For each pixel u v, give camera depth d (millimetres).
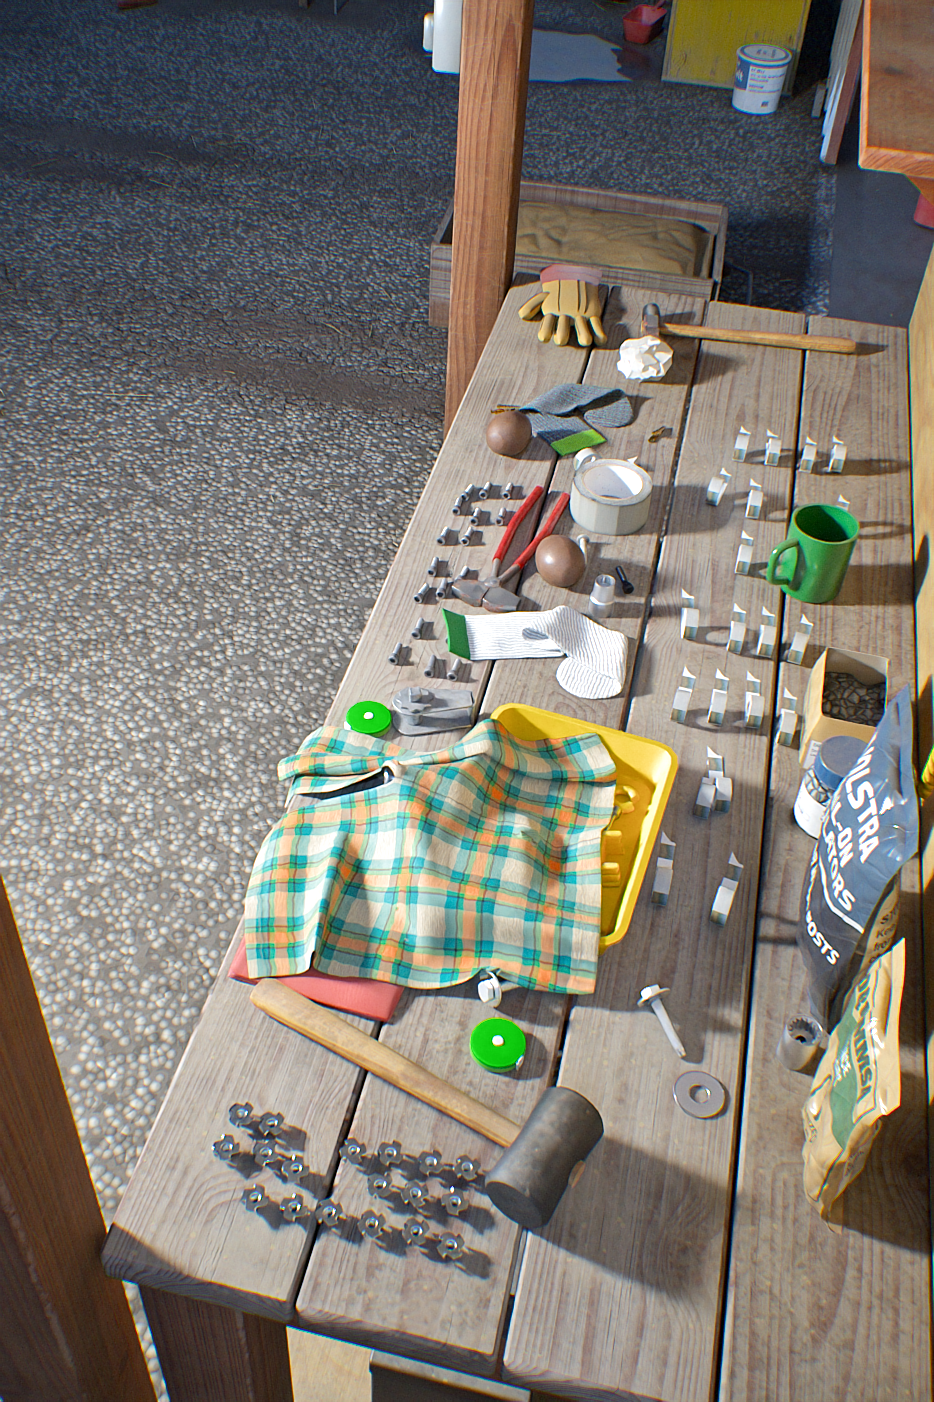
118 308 3800
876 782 1132
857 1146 1013
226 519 3124
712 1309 1048
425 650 1579
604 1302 1048
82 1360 1096
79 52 5200
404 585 1662
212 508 3152
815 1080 1125
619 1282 1060
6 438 3323
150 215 4227
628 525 1742
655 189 4516
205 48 5286
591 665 1552
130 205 4271
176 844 2431
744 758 1474
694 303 2208
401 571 1681
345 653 2813
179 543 3053
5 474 3215
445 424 2415
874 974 1063
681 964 1277
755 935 1326
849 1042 1055
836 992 1202
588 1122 1099
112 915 2314
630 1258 1074
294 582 2971
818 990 1216
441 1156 1116
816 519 1669
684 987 1259
